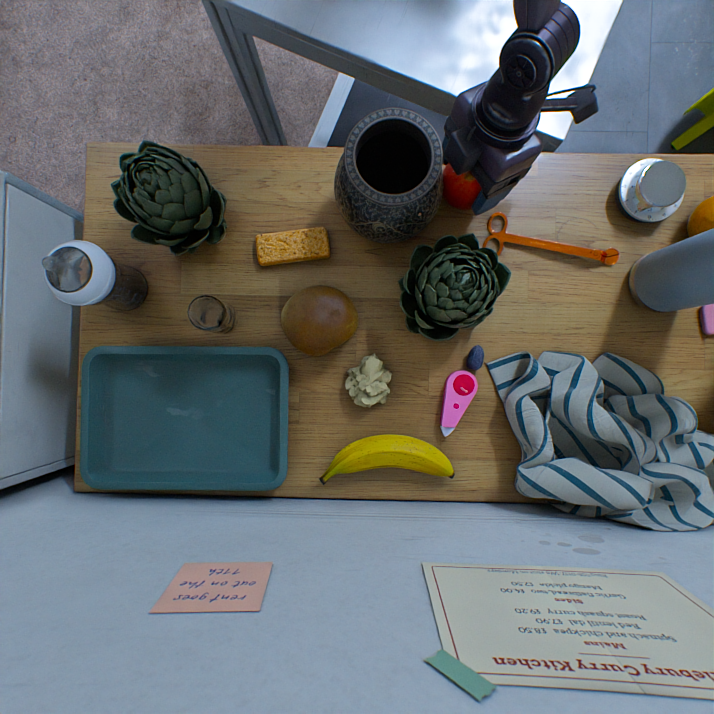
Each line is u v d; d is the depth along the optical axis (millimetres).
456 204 548
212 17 653
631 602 334
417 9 605
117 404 575
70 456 656
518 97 387
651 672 258
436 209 510
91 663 256
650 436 523
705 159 582
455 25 604
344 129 1238
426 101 641
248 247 582
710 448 523
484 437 576
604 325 579
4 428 533
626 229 581
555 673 254
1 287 525
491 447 576
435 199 493
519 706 230
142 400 575
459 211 582
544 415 568
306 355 579
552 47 341
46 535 440
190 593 332
